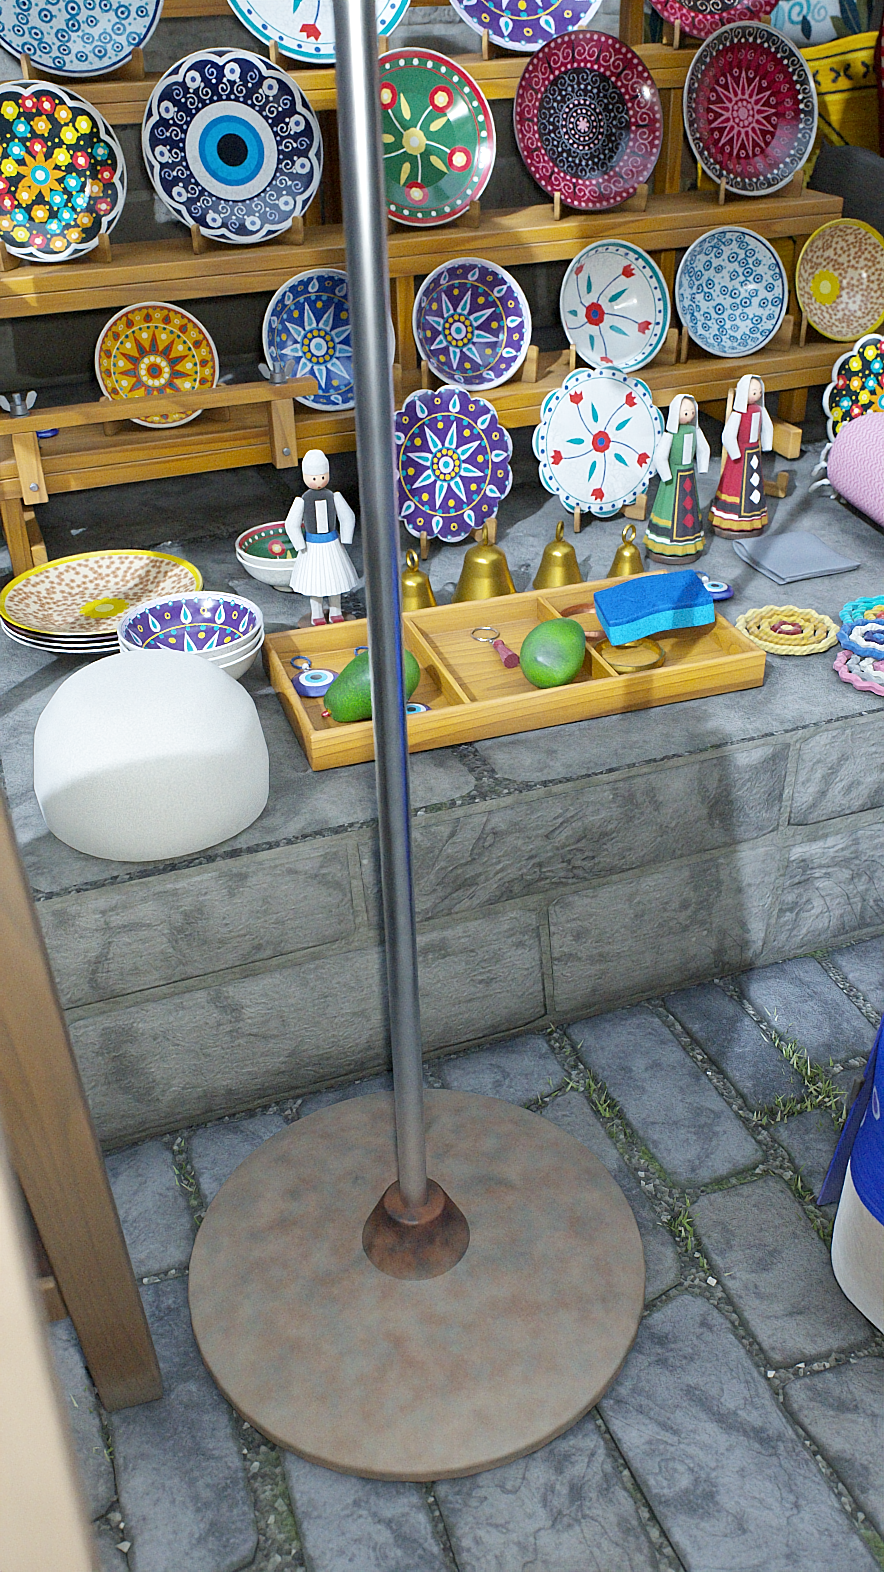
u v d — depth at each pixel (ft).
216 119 4.895
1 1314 1.083
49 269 4.749
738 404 4.776
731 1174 3.556
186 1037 3.563
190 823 3.290
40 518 5.337
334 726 3.815
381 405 2.169
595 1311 3.117
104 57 4.901
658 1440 2.922
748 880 4.028
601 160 5.392
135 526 5.249
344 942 3.604
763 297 5.445
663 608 4.097
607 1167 3.573
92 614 4.366
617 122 5.384
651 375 5.192
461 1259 3.208
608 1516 2.792
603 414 5.003
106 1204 2.337
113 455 4.618
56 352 6.914
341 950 3.614
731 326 5.470
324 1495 2.837
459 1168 3.459
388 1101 3.709
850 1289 3.099
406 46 6.781
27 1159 2.162
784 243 7.007
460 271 5.017
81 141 4.753
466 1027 3.915
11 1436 1.114
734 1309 3.212
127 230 6.747
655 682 3.877
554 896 3.790
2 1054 1.944
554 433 4.948
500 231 5.159
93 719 3.245
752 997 4.124
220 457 4.753
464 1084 3.843
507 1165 3.474
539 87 5.219
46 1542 1.151
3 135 4.692
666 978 4.113
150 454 4.661
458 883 3.633
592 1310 3.118
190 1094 3.668
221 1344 3.087
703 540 4.819
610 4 7.027
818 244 5.510
